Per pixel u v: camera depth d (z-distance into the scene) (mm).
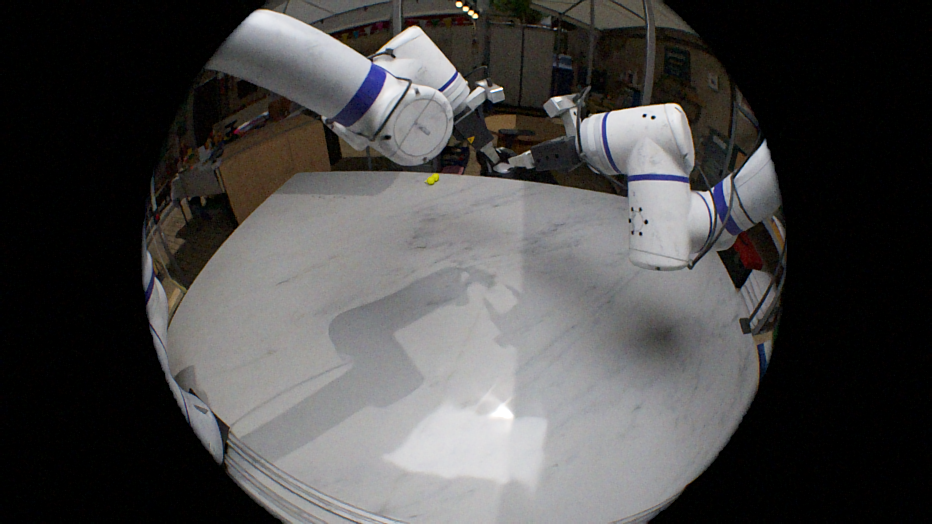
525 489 345
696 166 295
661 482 288
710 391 415
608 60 3756
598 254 781
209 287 649
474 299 662
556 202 989
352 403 461
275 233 856
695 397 418
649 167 303
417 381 507
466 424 443
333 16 2496
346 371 512
